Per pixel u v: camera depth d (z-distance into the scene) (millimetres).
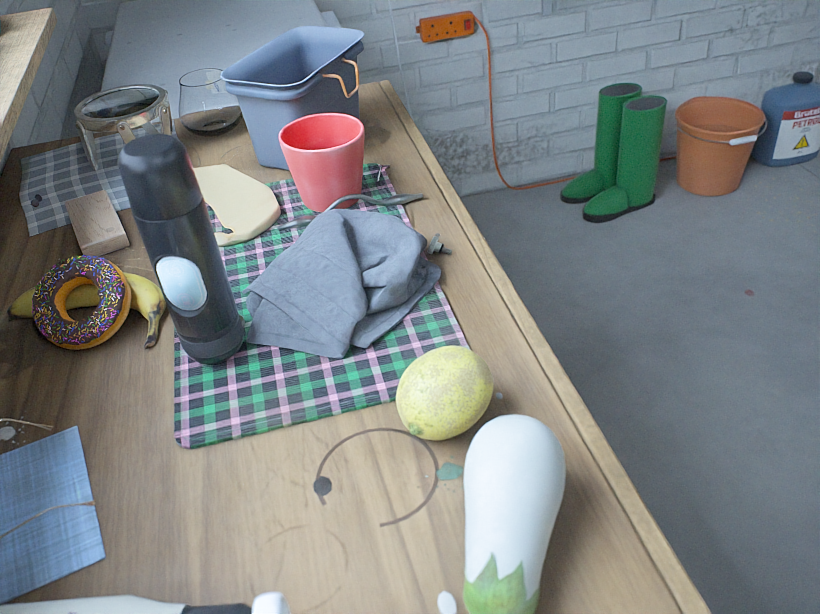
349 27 2268
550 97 2571
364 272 801
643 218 2514
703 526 1592
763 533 1567
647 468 1721
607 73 2568
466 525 549
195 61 1608
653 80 2627
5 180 1134
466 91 2484
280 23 1755
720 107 2611
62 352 803
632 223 2497
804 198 2521
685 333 2060
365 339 750
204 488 643
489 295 814
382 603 547
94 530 617
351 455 657
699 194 2591
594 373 1972
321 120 979
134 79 1556
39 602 517
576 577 549
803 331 2025
